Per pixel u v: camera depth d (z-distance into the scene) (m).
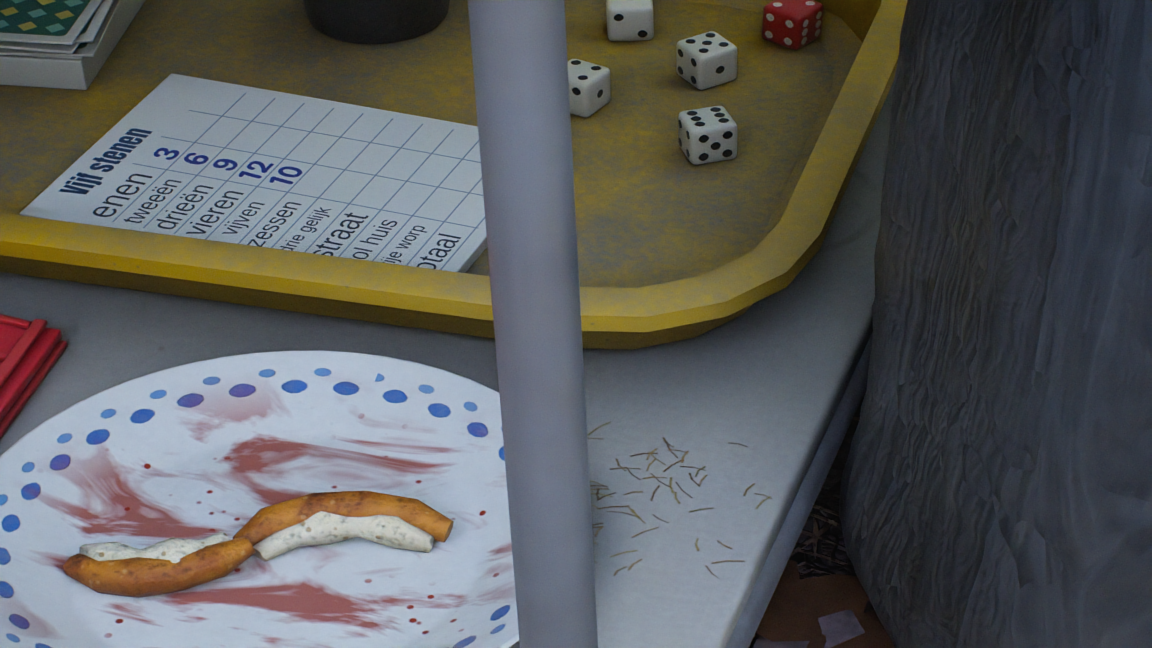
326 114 0.960
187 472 0.811
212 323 0.876
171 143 0.948
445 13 1.019
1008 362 0.696
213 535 0.771
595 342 0.847
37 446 0.805
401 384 0.826
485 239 0.896
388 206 0.912
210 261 0.847
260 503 0.798
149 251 0.852
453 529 0.786
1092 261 0.655
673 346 0.859
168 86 0.979
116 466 0.809
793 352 0.854
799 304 0.875
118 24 1.013
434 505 0.795
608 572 0.773
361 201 0.915
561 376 0.547
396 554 0.778
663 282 0.881
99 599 0.766
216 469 0.812
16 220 0.868
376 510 0.777
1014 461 0.712
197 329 0.874
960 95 0.710
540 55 0.496
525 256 0.525
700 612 0.759
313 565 0.775
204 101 0.970
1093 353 0.672
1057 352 0.679
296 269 0.841
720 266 0.887
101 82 0.993
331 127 0.953
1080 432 0.691
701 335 0.863
